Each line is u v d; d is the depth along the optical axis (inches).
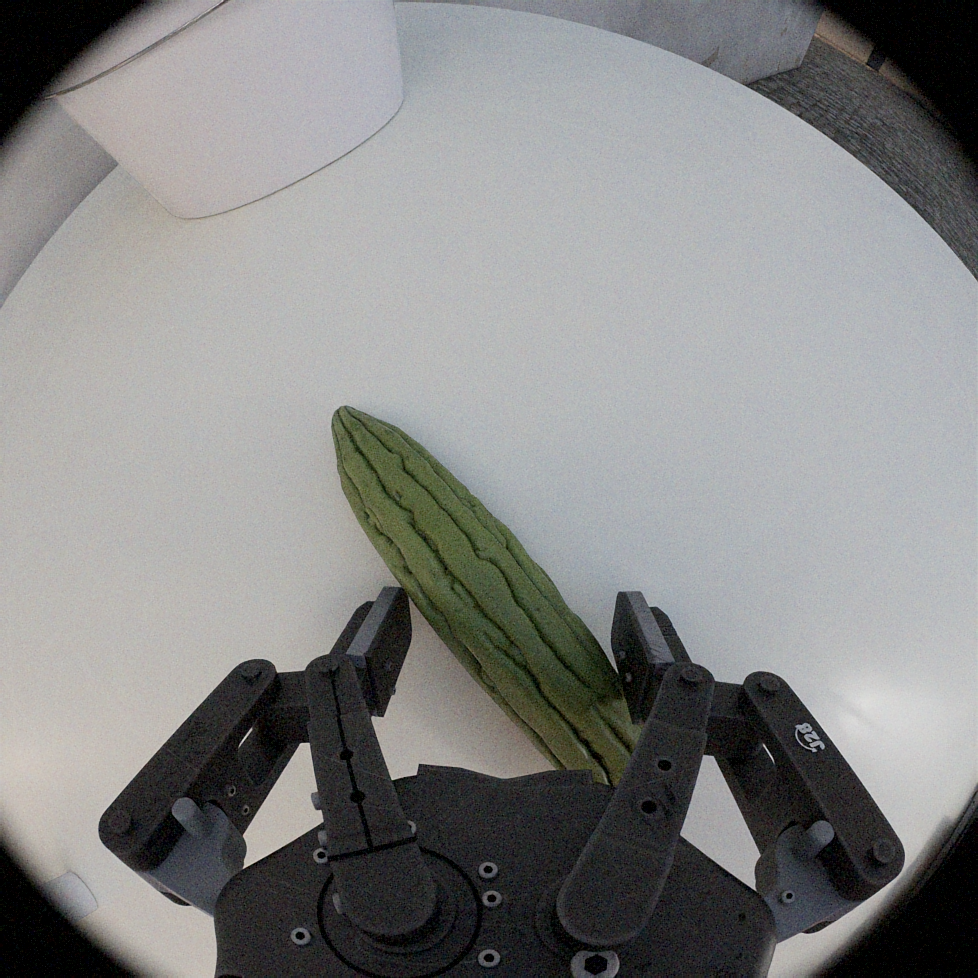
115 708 5.54
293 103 5.75
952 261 6.66
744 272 6.58
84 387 7.20
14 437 7.28
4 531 6.64
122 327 7.46
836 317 6.29
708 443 5.92
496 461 6.07
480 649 4.16
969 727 4.02
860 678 4.87
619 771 3.83
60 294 8.41
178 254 7.80
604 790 2.24
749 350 6.22
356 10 4.47
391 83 7.27
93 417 6.95
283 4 3.36
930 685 4.55
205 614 5.86
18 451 7.13
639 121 7.84
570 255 6.80
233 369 6.78
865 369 6.02
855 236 6.81
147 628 5.86
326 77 5.61
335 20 4.38
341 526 6.02
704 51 34.19
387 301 6.81
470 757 5.21
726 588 5.46
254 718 2.85
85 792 5.08
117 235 8.60
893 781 4.20
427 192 7.41
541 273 6.74
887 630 4.97
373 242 7.17
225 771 2.37
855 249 6.70
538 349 6.41
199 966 3.91
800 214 6.96
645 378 6.21
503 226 7.05
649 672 3.48
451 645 4.44
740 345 6.25
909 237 6.85
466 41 9.69
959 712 4.21
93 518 6.41
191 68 3.66
